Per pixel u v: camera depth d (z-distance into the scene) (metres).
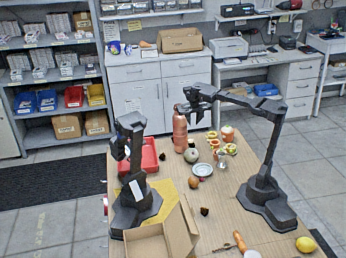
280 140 3.412
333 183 2.830
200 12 3.373
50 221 2.608
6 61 3.241
